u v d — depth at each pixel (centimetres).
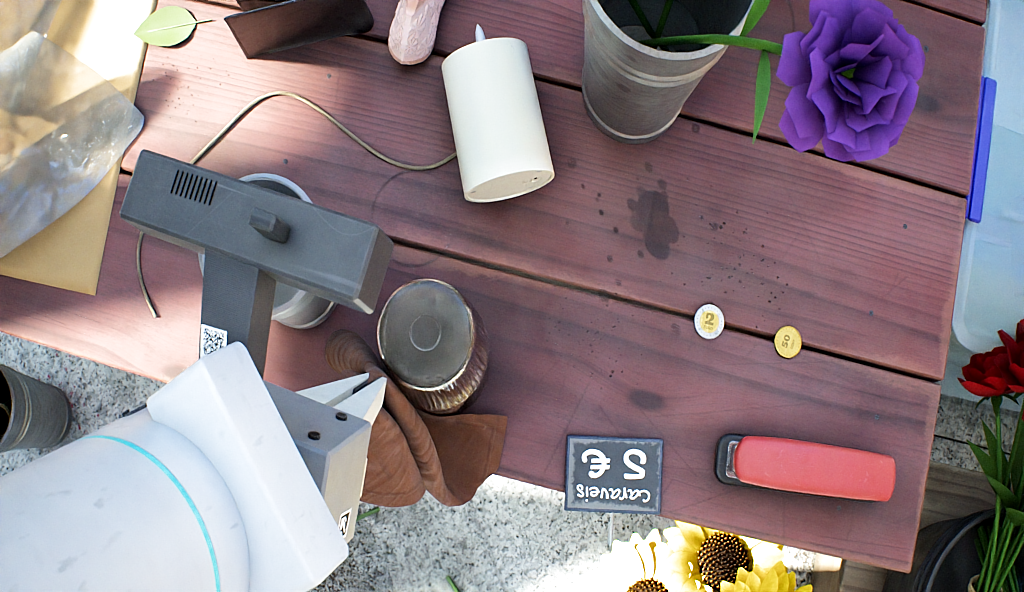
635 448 90.1
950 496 131.6
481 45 87.4
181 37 94.7
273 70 94.6
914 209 93.4
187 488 41.9
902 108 47.3
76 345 91.3
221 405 43.6
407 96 94.4
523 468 90.3
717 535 122.3
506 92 87.0
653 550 122.7
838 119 47.4
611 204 93.2
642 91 78.4
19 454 161.0
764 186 93.6
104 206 92.9
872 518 89.8
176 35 94.8
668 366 91.5
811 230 93.1
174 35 94.8
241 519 44.1
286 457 45.8
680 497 90.0
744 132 94.8
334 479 52.3
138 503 39.2
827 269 92.7
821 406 91.1
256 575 44.3
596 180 93.5
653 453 90.1
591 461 89.9
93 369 162.9
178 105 94.2
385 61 94.8
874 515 89.9
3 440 136.6
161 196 47.8
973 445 109.5
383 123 94.0
